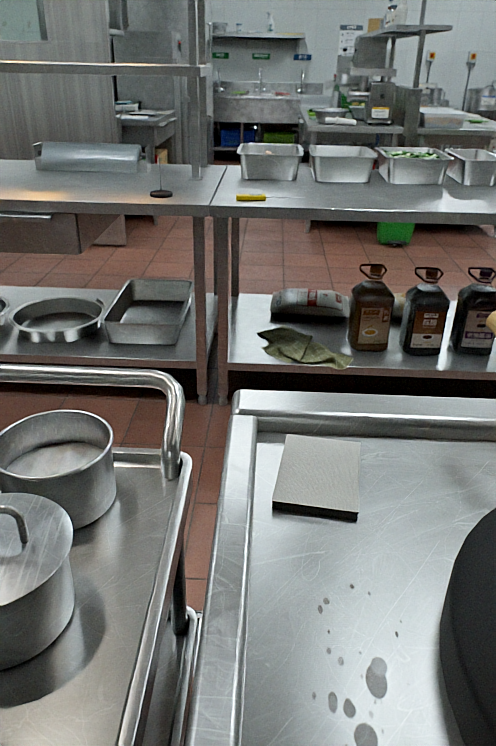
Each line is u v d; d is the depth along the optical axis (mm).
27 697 483
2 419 2219
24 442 707
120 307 2570
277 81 7861
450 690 473
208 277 3691
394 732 453
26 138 3922
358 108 4678
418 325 2249
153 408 2308
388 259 4096
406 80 7787
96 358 2254
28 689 489
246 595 533
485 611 472
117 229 4189
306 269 3868
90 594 576
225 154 8336
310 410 810
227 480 672
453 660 469
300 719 461
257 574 589
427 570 598
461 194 2153
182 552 803
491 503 691
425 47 7595
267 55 7715
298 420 804
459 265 4005
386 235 4368
